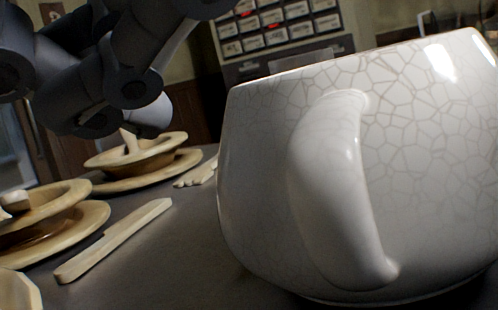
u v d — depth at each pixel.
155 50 0.098
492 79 0.114
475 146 0.105
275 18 1.699
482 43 0.123
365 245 0.075
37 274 0.241
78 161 1.646
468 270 0.110
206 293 0.176
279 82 0.122
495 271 0.136
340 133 0.075
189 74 2.285
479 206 0.103
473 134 0.105
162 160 0.419
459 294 0.131
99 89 0.104
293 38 1.689
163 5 0.091
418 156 0.104
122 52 0.099
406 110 0.106
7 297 0.078
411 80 0.108
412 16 1.780
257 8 1.733
